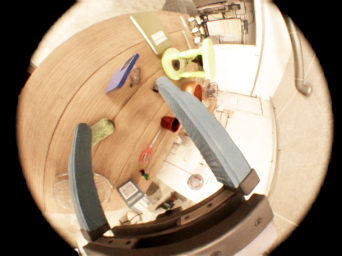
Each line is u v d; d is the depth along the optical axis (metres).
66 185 0.079
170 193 3.660
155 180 2.087
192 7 0.480
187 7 0.463
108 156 0.237
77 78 0.102
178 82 0.471
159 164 0.534
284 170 0.590
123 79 0.099
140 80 0.273
